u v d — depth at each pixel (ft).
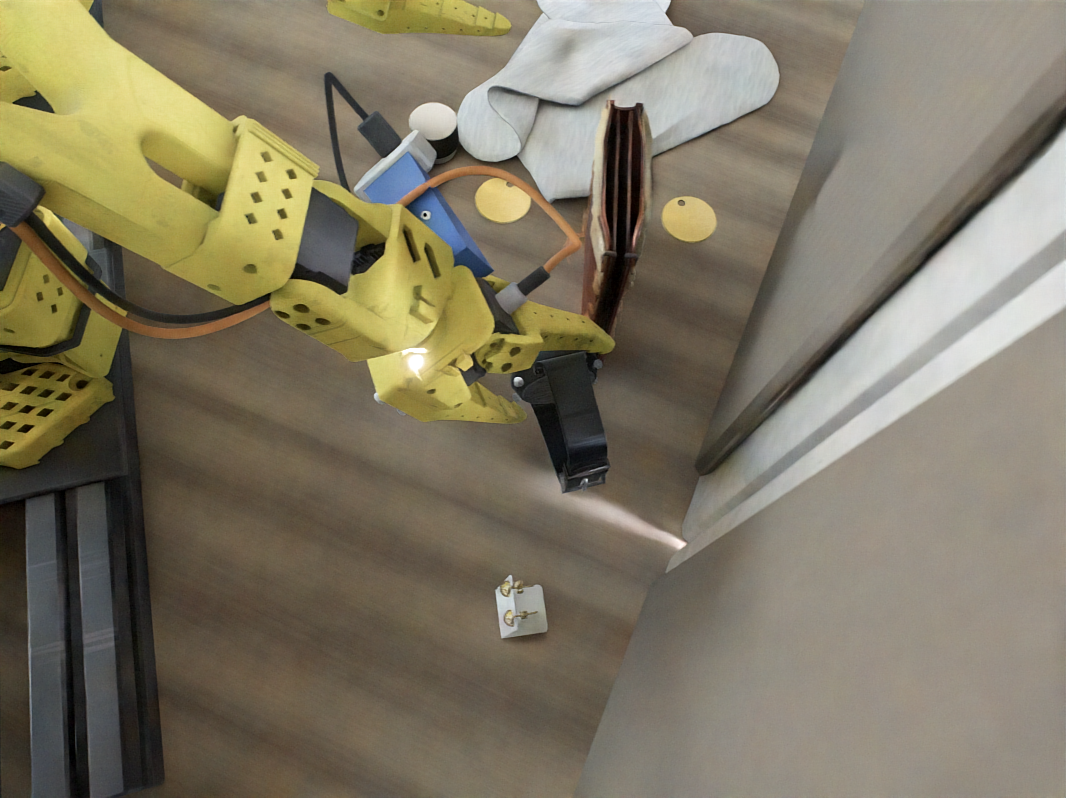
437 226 1.050
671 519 1.338
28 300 0.921
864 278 0.678
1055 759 0.220
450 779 1.164
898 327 0.625
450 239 1.047
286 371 1.414
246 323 1.448
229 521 1.301
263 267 0.762
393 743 1.180
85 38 0.667
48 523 1.156
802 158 1.666
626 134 1.230
